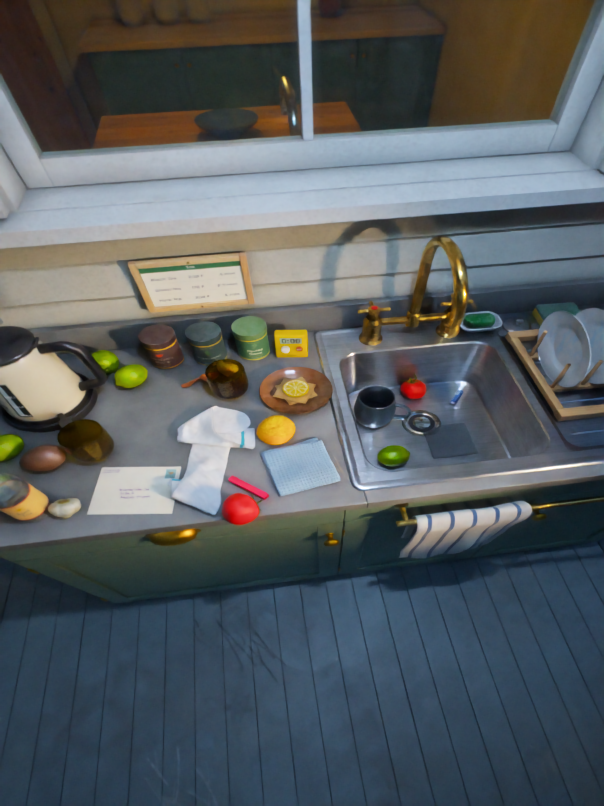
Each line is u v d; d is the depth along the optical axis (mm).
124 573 1227
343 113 2473
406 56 3024
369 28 2891
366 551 1348
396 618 1556
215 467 942
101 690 1437
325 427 1004
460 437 1166
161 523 871
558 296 1198
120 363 1133
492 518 980
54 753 1340
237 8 3153
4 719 1393
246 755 1331
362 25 2936
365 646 1504
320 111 2494
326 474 916
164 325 1076
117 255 953
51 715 1398
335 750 1335
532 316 1217
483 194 891
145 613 1577
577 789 1274
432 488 909
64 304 1053
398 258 1054
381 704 1404
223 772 1308
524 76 2220
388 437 1169
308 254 1017
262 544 1155
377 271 1076
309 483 910
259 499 899
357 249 1022
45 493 913
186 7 2952
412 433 1174
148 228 858
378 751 1332
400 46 2972
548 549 1698
